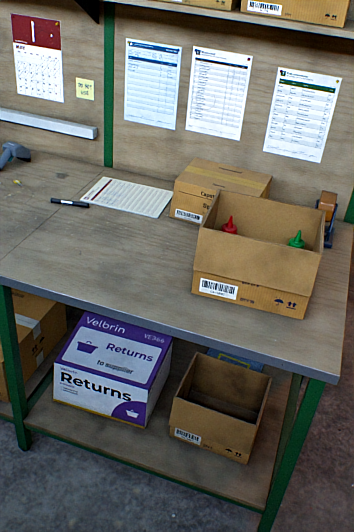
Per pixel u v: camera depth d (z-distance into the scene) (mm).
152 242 1637
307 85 1660
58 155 2125
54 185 1899
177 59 1753
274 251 1283
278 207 1480
